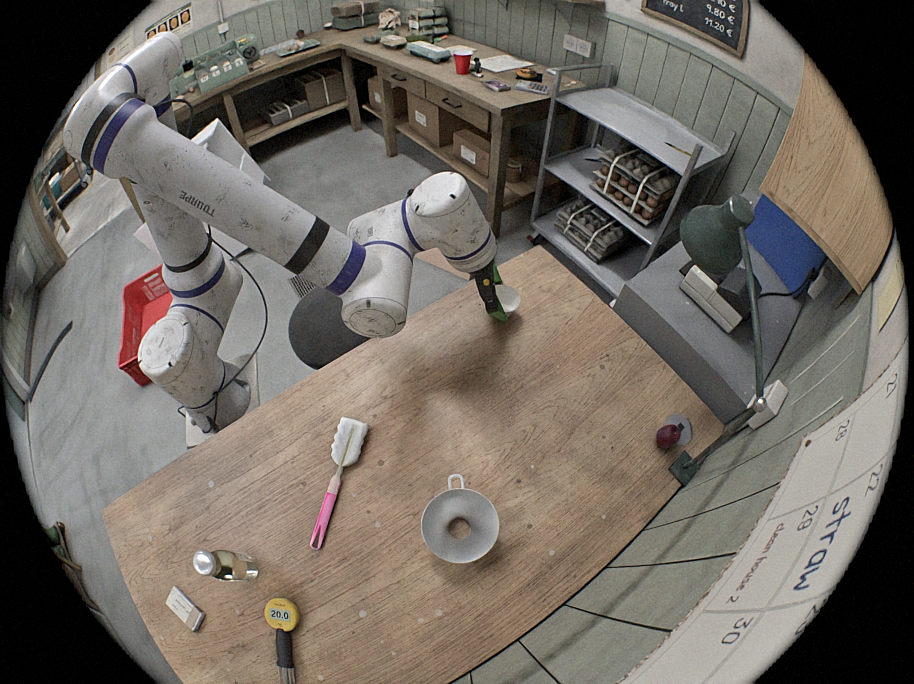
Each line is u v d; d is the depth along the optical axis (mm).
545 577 606
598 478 705
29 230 1534
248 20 1977
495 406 790
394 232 626
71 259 2181
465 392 806
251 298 1870
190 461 703
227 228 445
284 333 1754
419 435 756
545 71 1668
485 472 717
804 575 138
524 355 854
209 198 407
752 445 508
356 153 2590
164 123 443
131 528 597
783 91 801
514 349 862
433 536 608
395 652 529
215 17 1757
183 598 523
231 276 858
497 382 819
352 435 733
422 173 2424
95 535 1114
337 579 600
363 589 593
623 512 665
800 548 172
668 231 1436
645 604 353
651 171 1367
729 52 900
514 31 1711
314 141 2730
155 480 670
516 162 1906
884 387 172
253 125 2526
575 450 737
